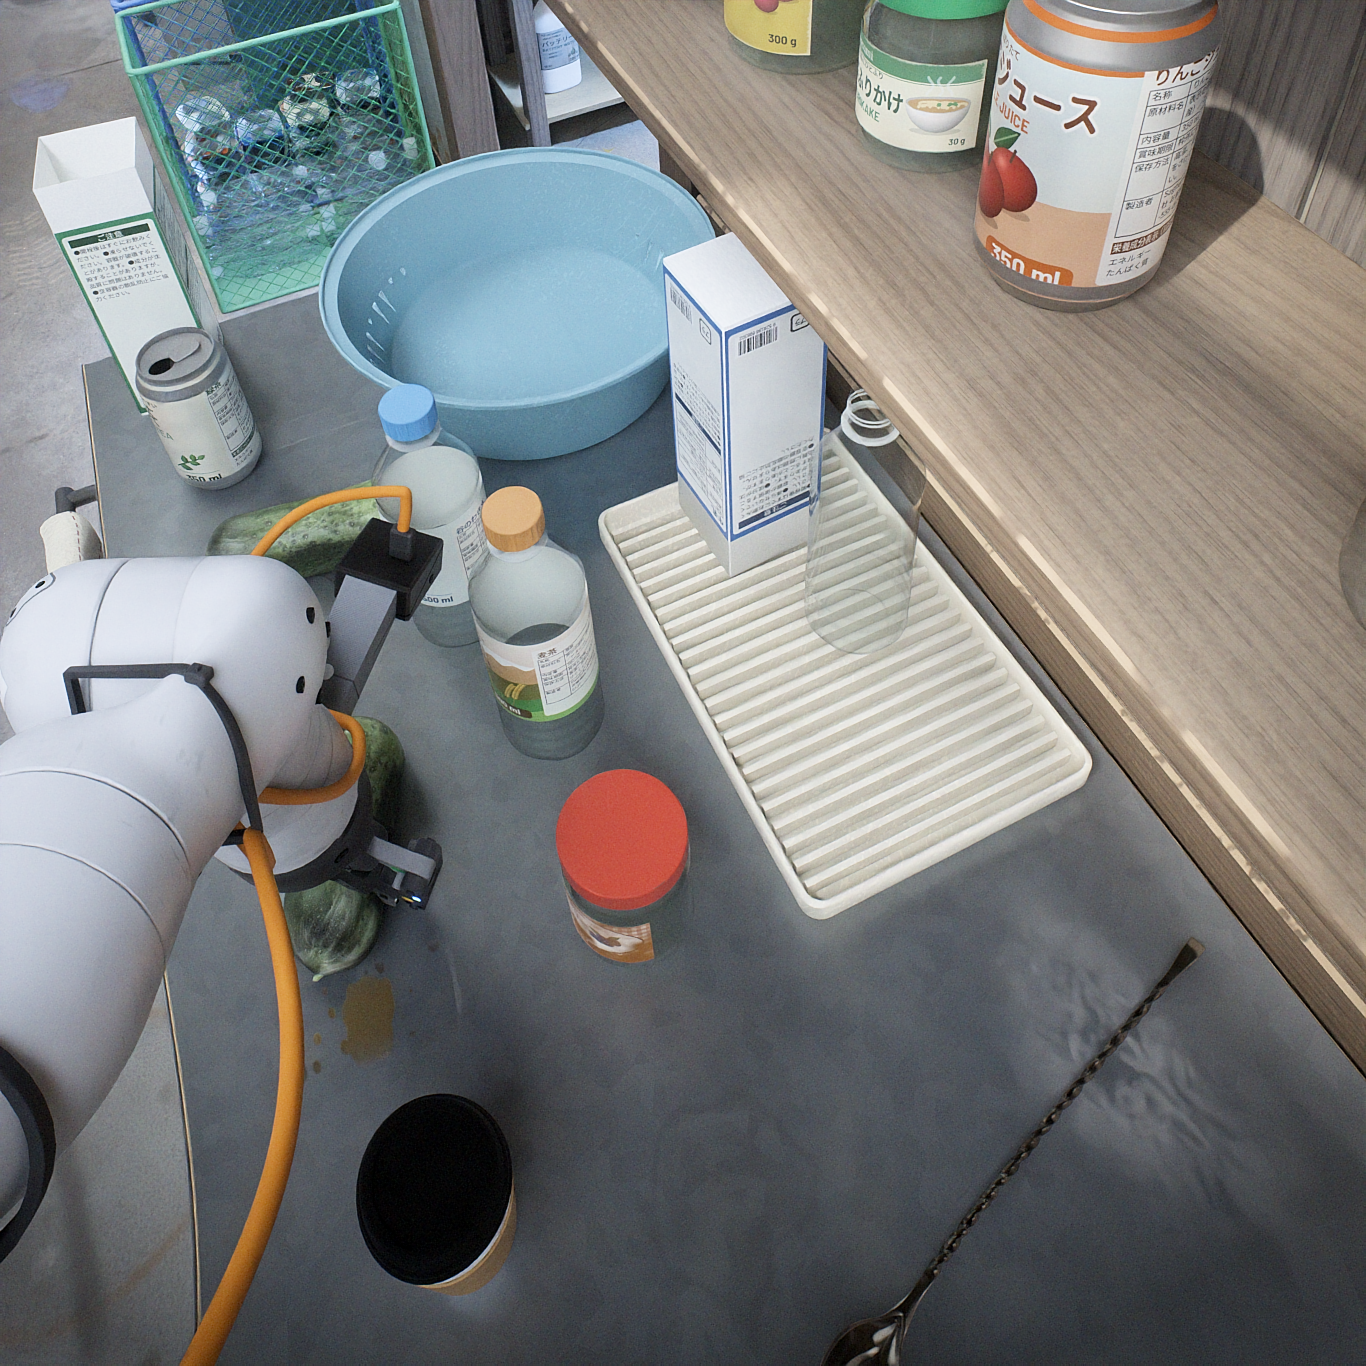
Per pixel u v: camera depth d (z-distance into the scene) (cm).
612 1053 62.7
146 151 92.8
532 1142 59.9
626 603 83.4
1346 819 29.9
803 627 79.4
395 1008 65.2
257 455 94.5
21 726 39.4
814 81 57.4
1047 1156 57.7
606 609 83.1
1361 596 34.6
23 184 275.3
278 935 33.8
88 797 31.9
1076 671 74.9
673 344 75.7
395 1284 56.1
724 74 58.5
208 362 87.5
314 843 52.7
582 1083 61.7
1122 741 72.3
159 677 36.8
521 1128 60.4
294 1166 59.8
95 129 91.7
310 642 41.6
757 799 71.8
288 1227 58.0
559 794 73.7
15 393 223.8
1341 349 41.9
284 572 42.3
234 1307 23.8
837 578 82.3
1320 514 36.9
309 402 100.4
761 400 72.5
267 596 40.4
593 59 63.0
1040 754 72.7
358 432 97.4
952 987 63.7
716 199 52.4
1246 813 30.5
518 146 271.5
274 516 85.1
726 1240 56.3
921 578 81.9
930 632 78.9
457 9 214.1
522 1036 63.7
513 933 67.8
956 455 39.8
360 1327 55.3
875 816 70.7
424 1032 64.2
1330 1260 55.4
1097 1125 58.5
